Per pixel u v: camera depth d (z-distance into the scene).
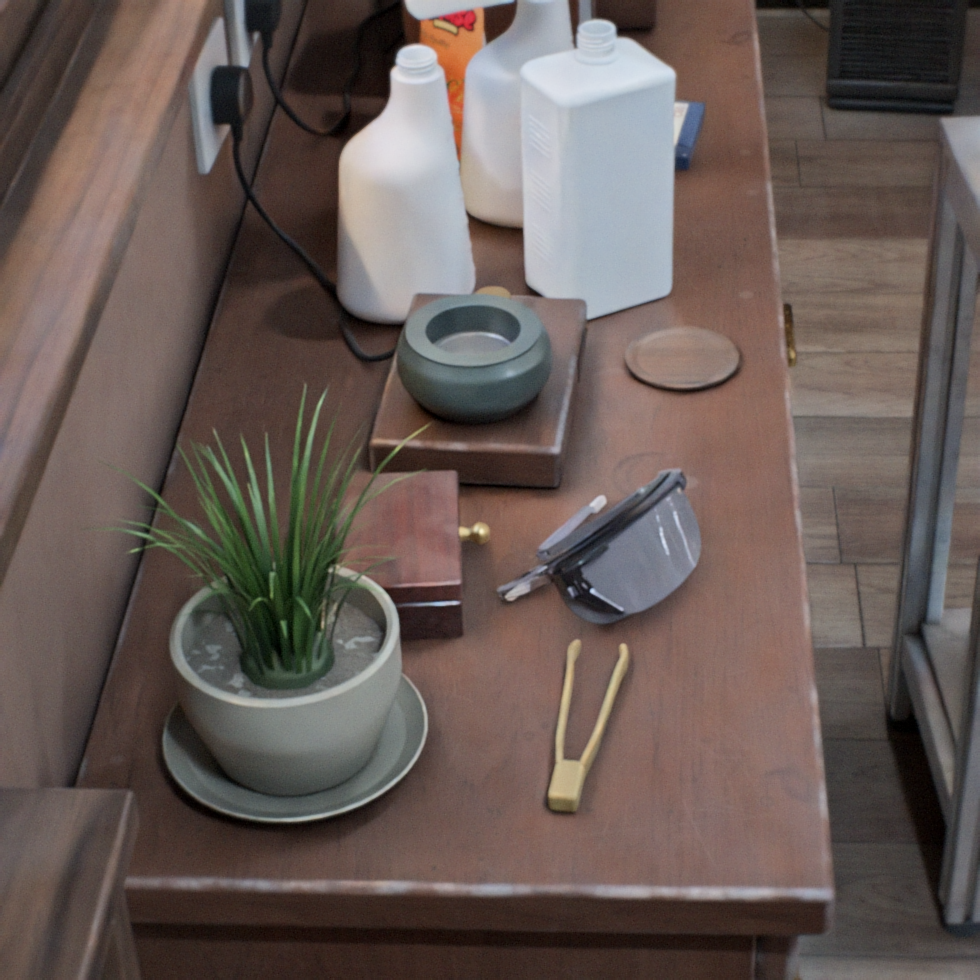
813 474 2.777
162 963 1.256
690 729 1.281
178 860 1.210
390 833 1.222
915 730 2.388
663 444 1.510
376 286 1.614
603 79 1.545
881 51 3.527
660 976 1.239
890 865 2.236
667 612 1.367
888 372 2.955
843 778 2.339
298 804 1.230
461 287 1.637
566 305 1.589
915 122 3.526
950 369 2.127
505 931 1.225
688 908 1.185
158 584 1.405
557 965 1.238
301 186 1.820
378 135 1.573
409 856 1.207
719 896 1.180
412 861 1.204
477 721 1.293
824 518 2.702
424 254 1.602
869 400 2.903
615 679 1.301
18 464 1.058
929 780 2.332
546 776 1.254
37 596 1.212
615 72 1.550
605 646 1.343
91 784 1.260
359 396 1.569
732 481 1.473
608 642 1.346
